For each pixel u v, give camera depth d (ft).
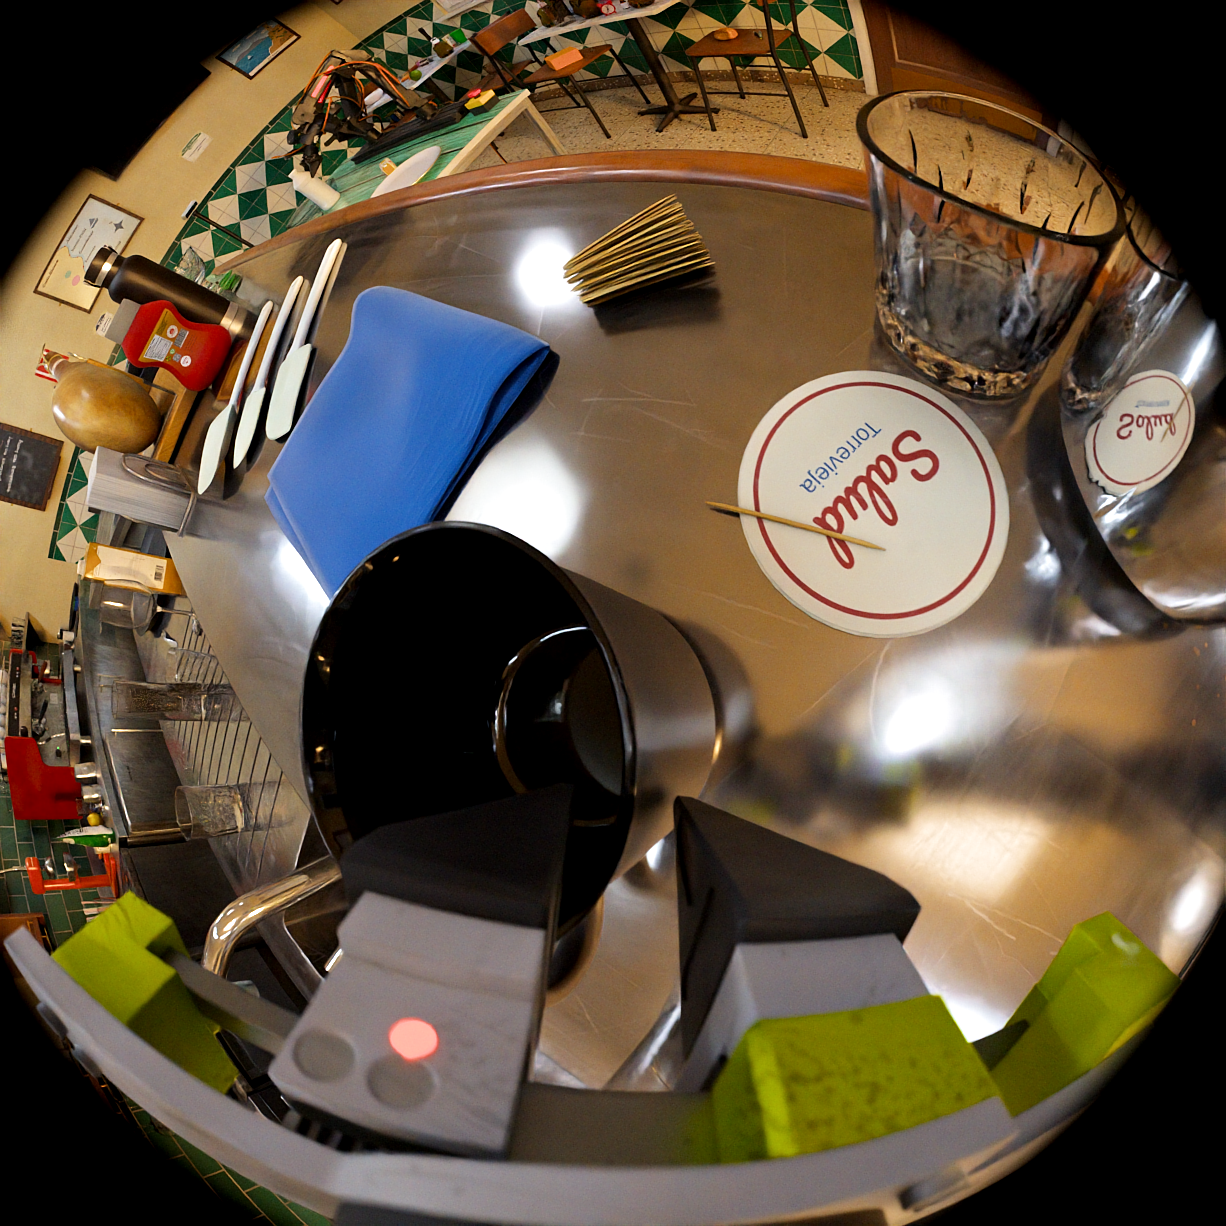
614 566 0.612
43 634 6.213
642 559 0.597
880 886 0.179
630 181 0.695
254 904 0.756
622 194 0.694
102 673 5.265
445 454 0.728
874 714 0.464
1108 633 0.345
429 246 0.920
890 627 0.460
